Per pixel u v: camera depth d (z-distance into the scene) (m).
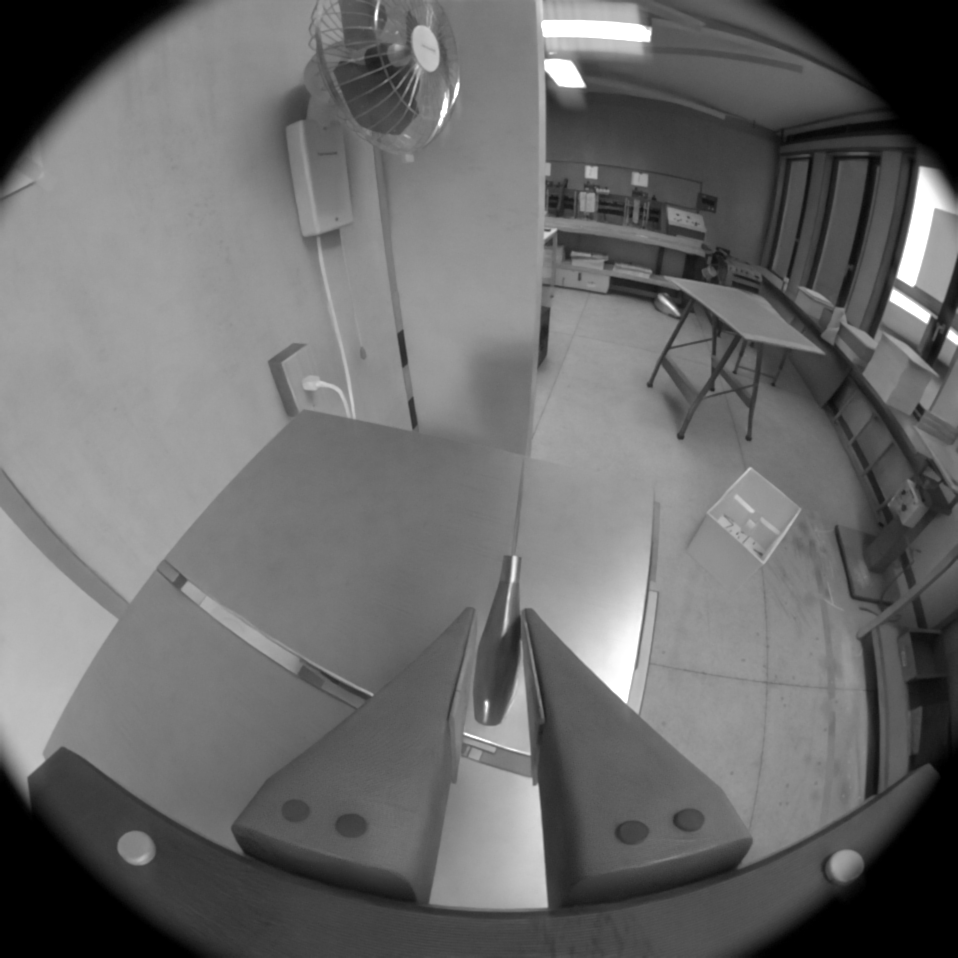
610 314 3.512
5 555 0.186
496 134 0.543
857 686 0.885
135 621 0.188
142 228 0.276
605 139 3.813
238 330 0.492
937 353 1.048
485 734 0.157
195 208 0.335
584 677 0.084
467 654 0.104
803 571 1.354
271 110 0.349
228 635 0.190
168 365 0.392
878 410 1.674
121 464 0.352
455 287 0.827
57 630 0.252
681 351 2.939
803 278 2.850
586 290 4.094
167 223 0.306
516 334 0.860
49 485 0.249
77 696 0.134
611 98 3.303
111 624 0.343
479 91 0.480
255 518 0.259
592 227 3.646
